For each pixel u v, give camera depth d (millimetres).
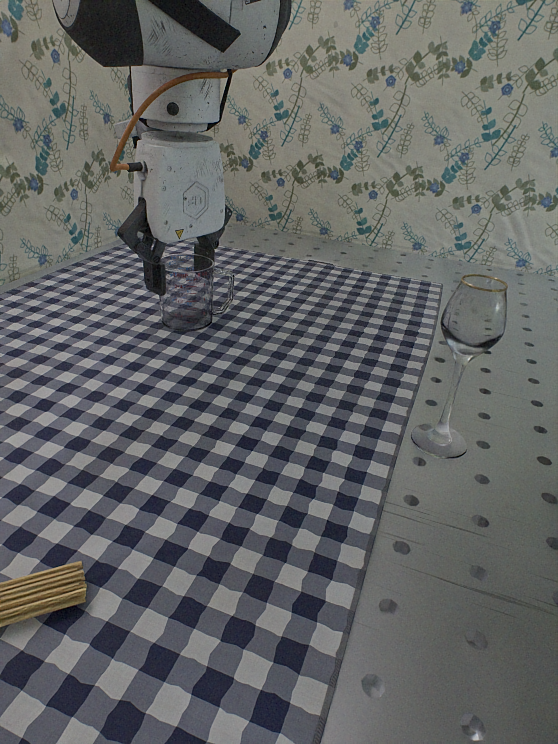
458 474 424
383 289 789
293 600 312
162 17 357
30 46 663
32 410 462
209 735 246
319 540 353
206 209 570
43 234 758
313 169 965
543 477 427
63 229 794
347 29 841
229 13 379
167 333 612
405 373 564
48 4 673
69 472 396
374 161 920
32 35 662
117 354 560
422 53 819
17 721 246
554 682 279
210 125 526
